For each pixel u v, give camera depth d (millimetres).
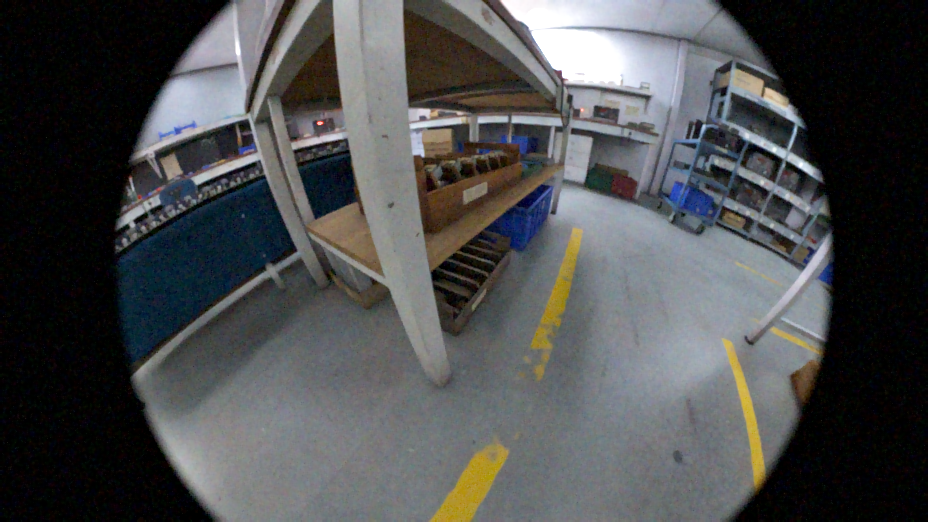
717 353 424
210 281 414
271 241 615
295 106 409
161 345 244
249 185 476
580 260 910
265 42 112
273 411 337
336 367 480
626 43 1366
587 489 248
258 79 191
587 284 769
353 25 79
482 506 246
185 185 701
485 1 145
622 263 890
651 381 417
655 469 239
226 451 203
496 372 495
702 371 394
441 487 276
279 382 407
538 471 296
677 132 1661
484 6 151
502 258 803
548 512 225
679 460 233
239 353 445
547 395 436
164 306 253
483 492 269
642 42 1247
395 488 265
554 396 432
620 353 507
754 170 995
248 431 270
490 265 746
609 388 427
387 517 214
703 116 1326
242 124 1491
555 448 331
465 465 314
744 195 1201
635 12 884
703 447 230
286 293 717
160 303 239
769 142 703
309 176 680
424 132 2597
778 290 604
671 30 883
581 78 1856
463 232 335
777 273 767
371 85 111
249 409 316
